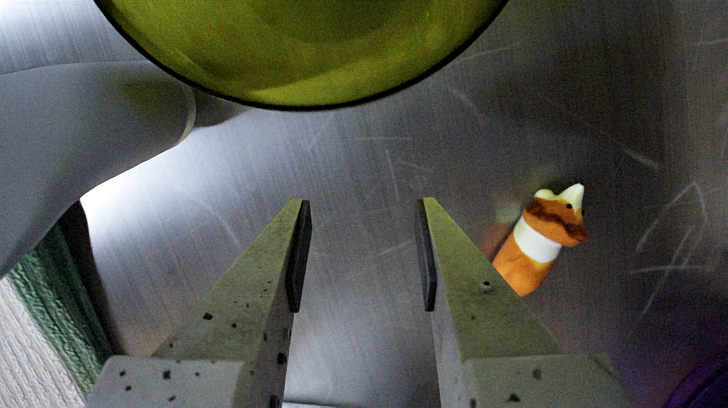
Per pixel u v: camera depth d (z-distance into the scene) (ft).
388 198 0.633
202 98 0.578
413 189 0.631
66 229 0.629
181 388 0.195
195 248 0.647
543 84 0.589
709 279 0.706
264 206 0.630
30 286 0.585
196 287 0.668
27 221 0.221
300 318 0.692
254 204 0.628
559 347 0.231
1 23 0.528
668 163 0.633
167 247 0.645
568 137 0.614
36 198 0.236
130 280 0.660
